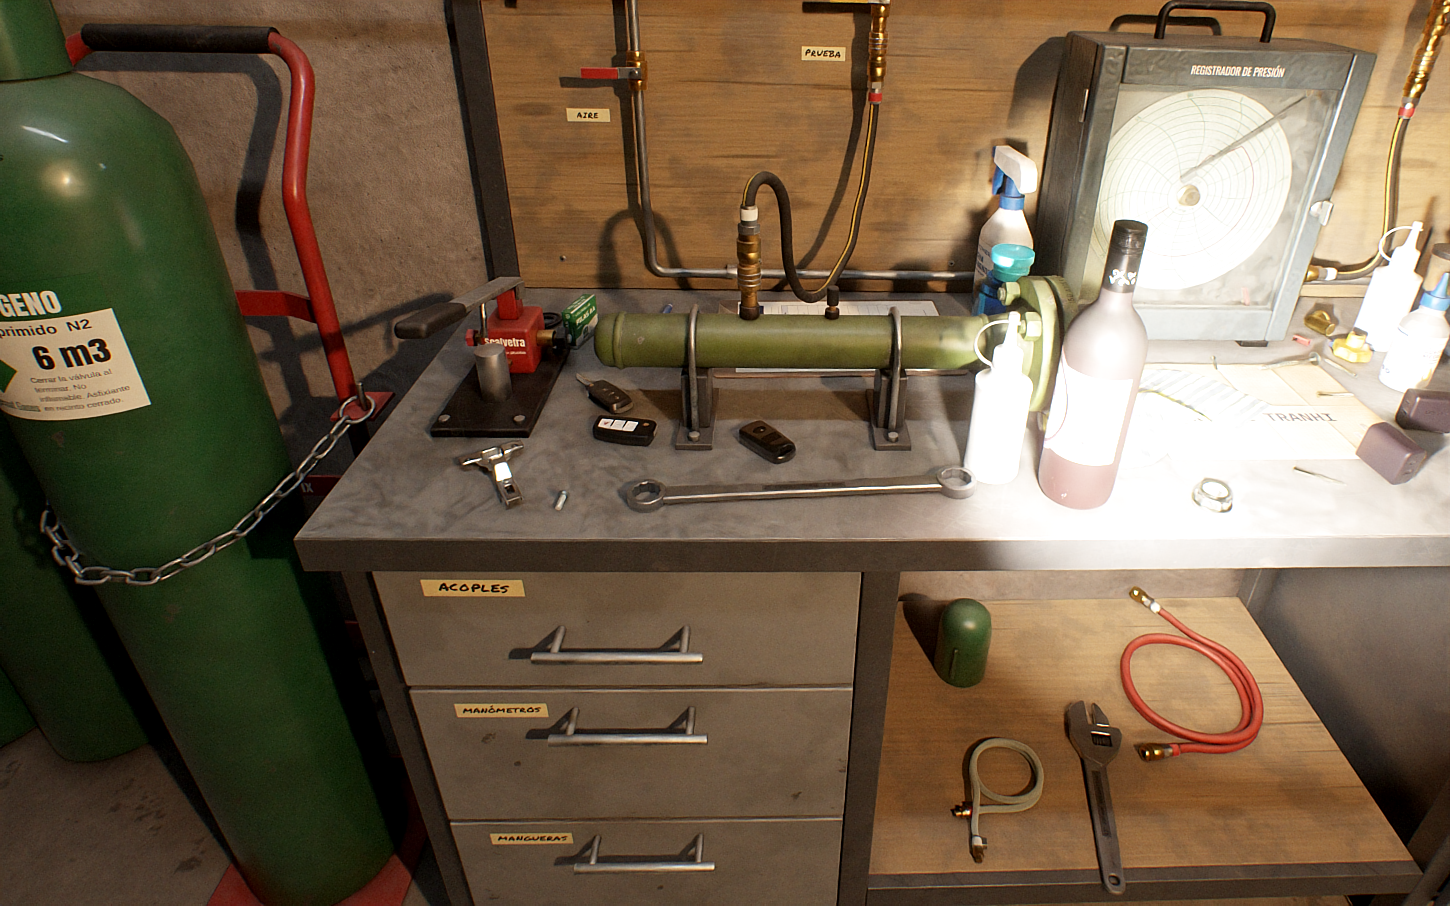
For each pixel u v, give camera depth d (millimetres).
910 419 951
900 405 904
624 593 803
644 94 1123
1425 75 1093
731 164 1173
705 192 1191
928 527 782
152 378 817
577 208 1195
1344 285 1299
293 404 1369
